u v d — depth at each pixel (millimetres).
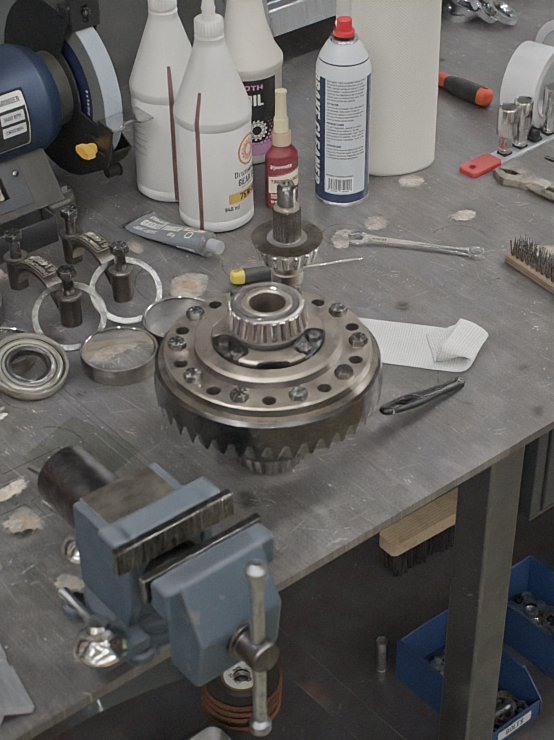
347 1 1795
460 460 1458
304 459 1461
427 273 1726
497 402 1531
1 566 1346
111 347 1616
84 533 1235
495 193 1871
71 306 1628
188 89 1711
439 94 2093
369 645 2203
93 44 1746
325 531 1379
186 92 1715
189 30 2393
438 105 2066
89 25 1746
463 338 1587
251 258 1756
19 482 1439
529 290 1695
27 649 1266
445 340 1577
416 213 1834
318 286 1707
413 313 1661
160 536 1182
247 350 1360
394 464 1454
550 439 1621
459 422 1505
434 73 1856
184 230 1770
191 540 1235
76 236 1725
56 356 1567
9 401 1541
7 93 1719
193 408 1335
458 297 1685
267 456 1338
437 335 1617
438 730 2075
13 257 1687
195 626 1139
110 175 1856
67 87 1782
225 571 1152
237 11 1833
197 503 1208
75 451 1311
